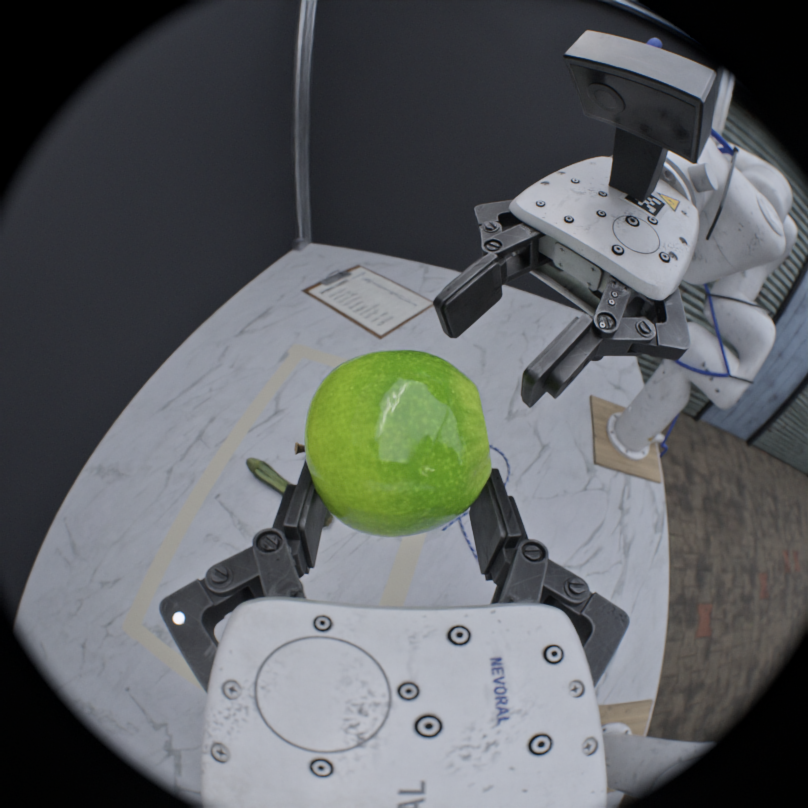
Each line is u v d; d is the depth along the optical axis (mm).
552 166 661
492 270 144
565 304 964
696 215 114
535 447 601
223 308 790
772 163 484
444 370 117
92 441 456
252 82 464
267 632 61
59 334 326
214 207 610
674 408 475
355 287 883
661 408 492
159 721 196
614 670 324
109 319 442
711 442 1720
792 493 1420
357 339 745
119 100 205
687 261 111
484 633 67
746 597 936
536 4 290
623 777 123
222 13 221
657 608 388
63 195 221
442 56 495
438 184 807
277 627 63
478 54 468
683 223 113
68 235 273
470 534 483
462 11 365
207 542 417
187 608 71
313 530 116
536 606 75
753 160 153
